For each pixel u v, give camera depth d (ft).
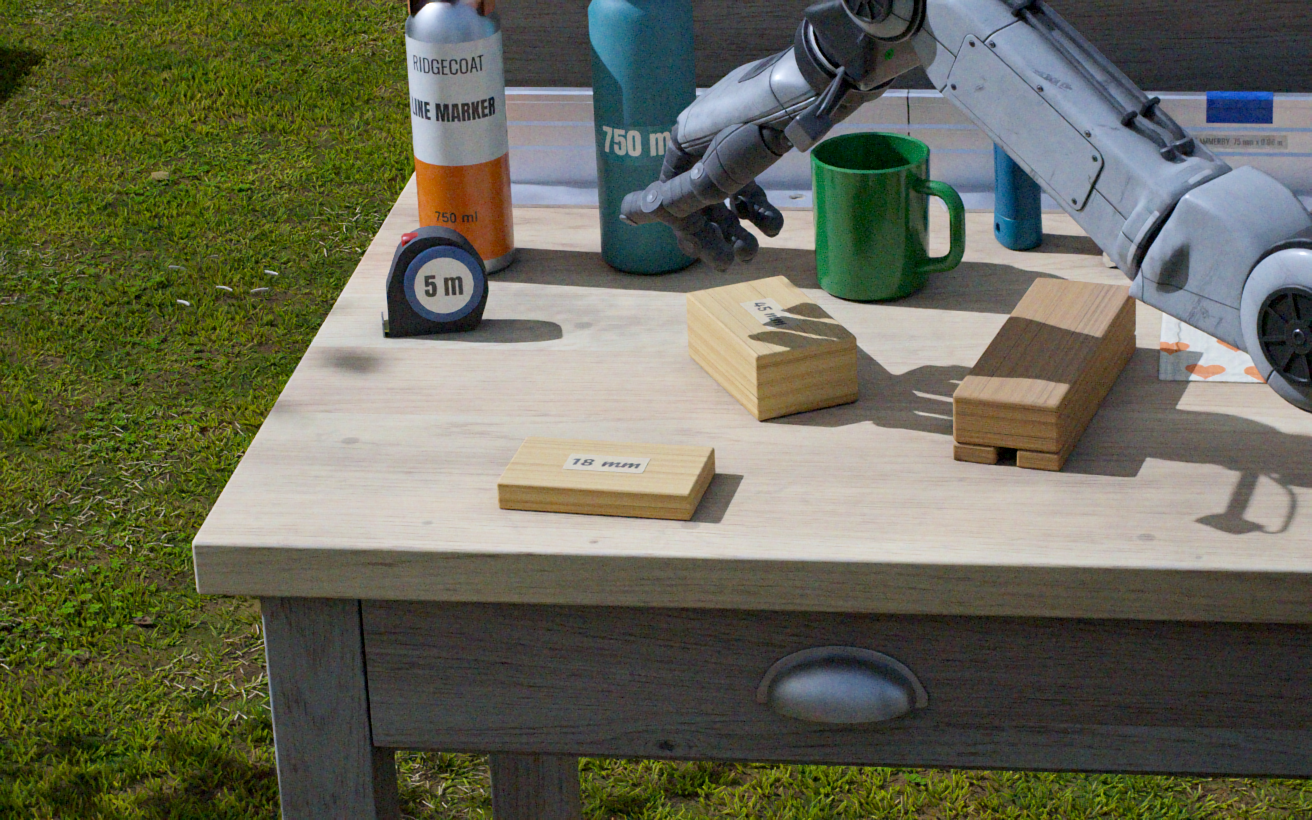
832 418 7.540
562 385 7.764
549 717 7.284
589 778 11.893
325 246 16.546
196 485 14.221
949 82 6.867
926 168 8.050
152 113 18.348
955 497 7.161
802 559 6.949
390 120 18.107
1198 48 8.731
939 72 6.881
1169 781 11.688
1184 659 7.021
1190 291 6.584
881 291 8.090
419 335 8.058
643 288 8.254
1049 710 7.109
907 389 7.660
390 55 19.106
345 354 7.977
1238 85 8.753
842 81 7.099
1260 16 8.676
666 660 7.192
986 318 7.999
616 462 7.242
